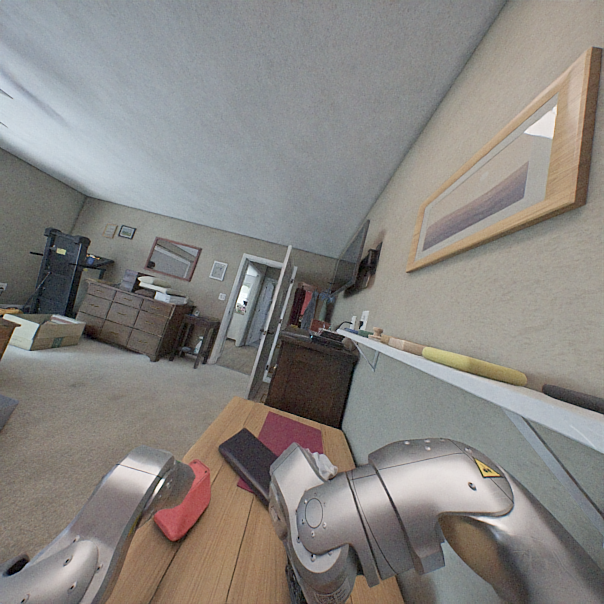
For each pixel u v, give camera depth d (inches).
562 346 8.62
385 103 30.88
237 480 17.30
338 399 33.28
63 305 93.03
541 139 11.68
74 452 38.48
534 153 11.88
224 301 108.43
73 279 93.25
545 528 3.92
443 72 25.73
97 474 35.71
